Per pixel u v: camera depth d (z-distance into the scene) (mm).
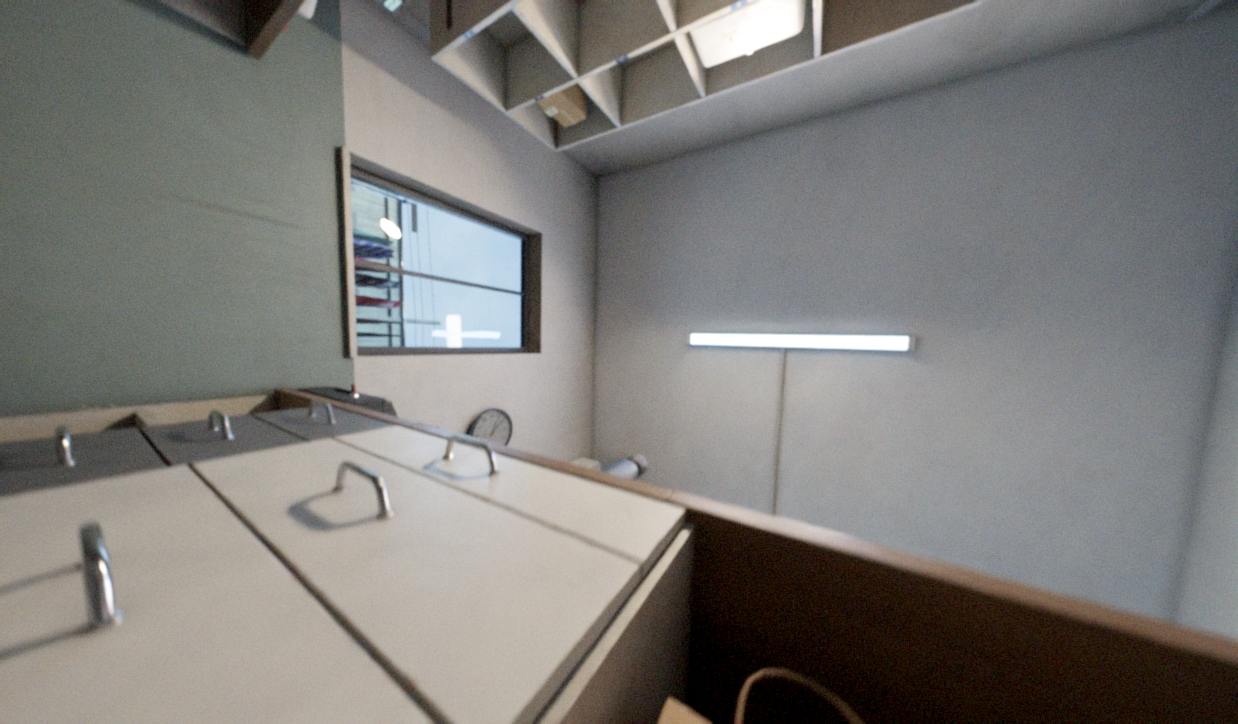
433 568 271
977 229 1564
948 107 1589
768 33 1081
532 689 179
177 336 944
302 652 196
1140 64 1309
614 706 235
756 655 355
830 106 1761
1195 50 1246
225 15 954
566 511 368
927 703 284
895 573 290
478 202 1725
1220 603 1199
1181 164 1275
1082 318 1420
